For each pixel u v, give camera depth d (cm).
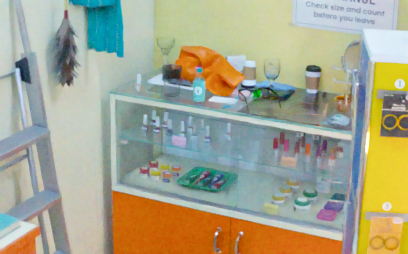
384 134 177.0
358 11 329.6
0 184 290.2
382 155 180.8
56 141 318.3
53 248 328.0
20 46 287.8
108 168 357.7
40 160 294.0
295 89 345.2
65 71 303.6
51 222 300.3
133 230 354.2
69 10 311.3
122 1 345.1
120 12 311.7
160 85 344.2
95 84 337.1
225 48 361.0
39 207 283.1
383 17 325.8
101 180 353.9
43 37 299.3
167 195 341.7
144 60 370.7
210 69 349.0
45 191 294.5
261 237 327.4
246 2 350.5
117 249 361.2
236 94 338.4
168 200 341.6
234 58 350.5
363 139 179.6
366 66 184.1
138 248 355.9
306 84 341.9
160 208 344.6
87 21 323.8
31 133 282.7
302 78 349.4
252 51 355.9
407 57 173.0
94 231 355.3
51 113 312.1
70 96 322.0
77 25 318.0
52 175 293.5
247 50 356.8
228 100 330.4
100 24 319.6
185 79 344.7
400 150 180.0
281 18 345.7
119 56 317.3
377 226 183.3
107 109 348.9
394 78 175.0
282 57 350.6
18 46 286.7
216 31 360.6
